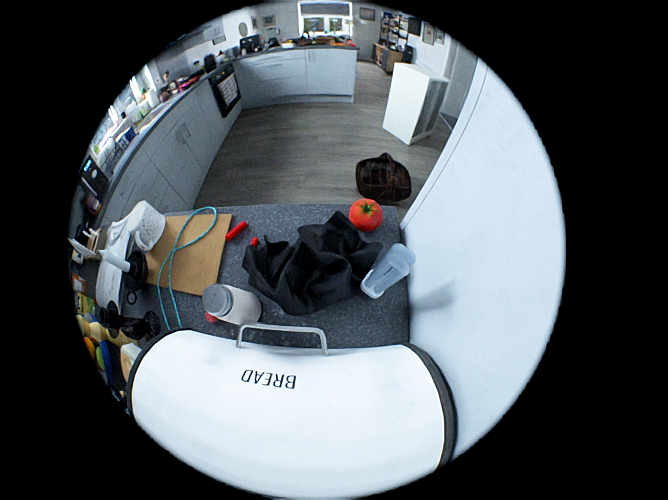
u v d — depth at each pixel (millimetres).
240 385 156
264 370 184
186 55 943
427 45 1366
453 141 154
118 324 165
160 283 314
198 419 105
